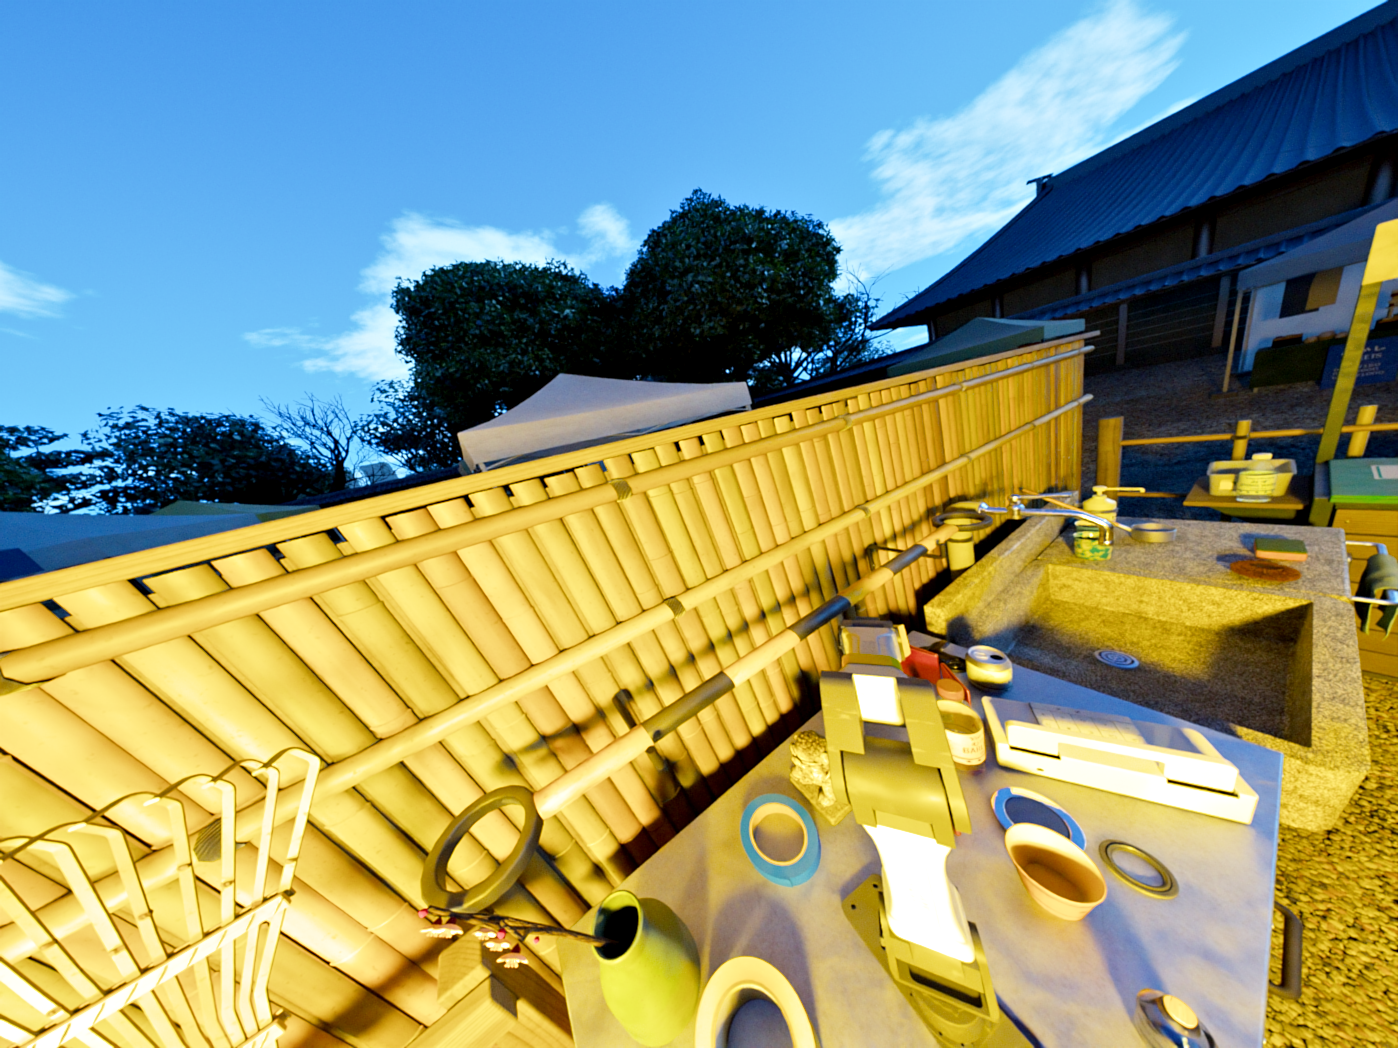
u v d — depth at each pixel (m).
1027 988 0.350
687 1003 0.355
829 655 0.858
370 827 0.417
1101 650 0.892
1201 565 0.933
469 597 0.443
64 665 0.280
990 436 1.189
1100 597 1.032
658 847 0.657
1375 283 1.037
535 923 0.322
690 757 0.669
